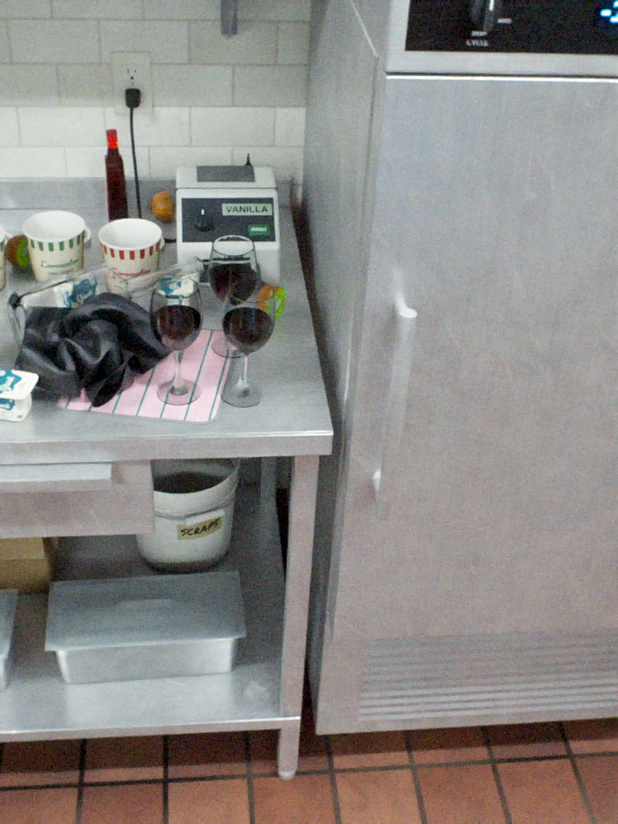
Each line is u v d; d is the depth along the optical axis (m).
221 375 1.560
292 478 1.584
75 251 1.709
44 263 1.703
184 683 1.964
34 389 1.517
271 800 1.996
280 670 1.998
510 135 1.205
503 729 2.149
